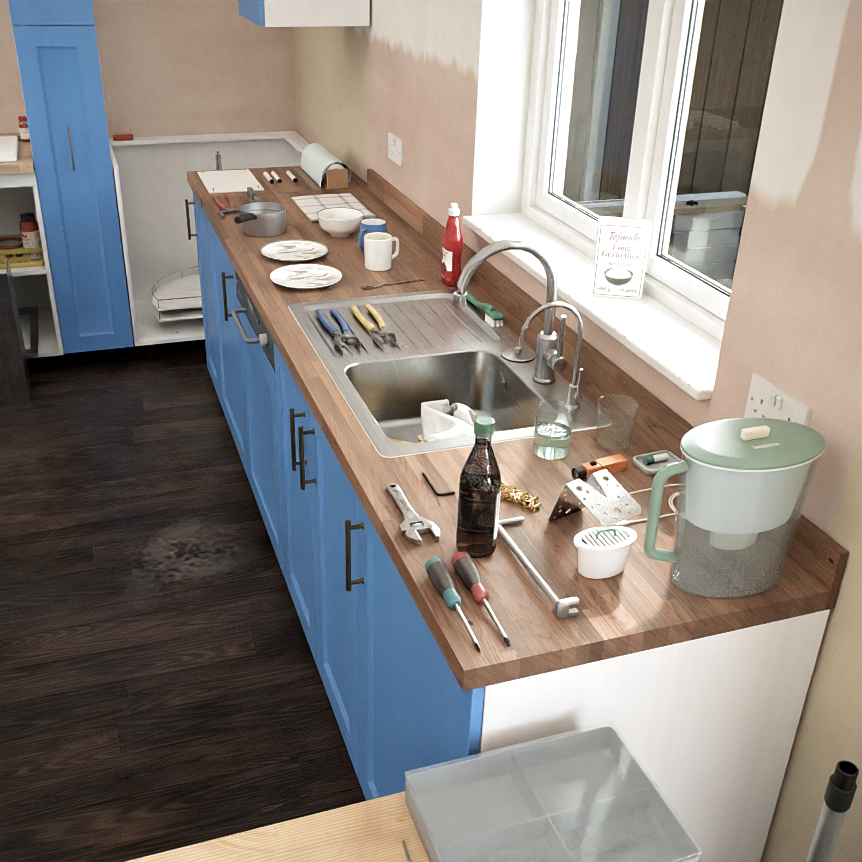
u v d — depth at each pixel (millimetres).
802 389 1571
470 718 1408
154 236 4781
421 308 2607
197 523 3318
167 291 4610
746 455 1405
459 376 2365
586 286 2283
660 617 1472
